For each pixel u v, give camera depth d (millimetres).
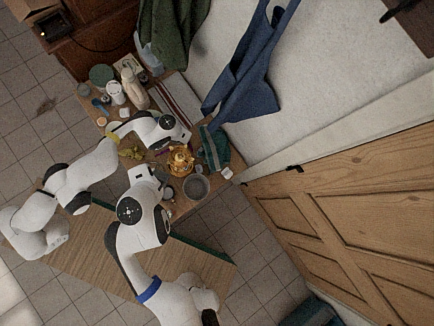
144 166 828
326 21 522
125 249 752
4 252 1833
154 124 1192
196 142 1485
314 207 1096
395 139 548
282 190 1291
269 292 1997
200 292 1214
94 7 1190
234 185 2082
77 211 1059
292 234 1599
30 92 2008
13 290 1807
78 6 1126
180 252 1565
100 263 1507
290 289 2017
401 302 954
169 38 901
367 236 882
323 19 525
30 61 2041
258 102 919
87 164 1028
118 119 1454
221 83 843
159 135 1160
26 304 1803
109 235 753
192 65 1325
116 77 1486
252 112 1014
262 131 1080
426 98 427
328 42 548
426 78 409
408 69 441
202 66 1219
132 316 1867
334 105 644
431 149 491
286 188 1231
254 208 2051
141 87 1352
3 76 2002
